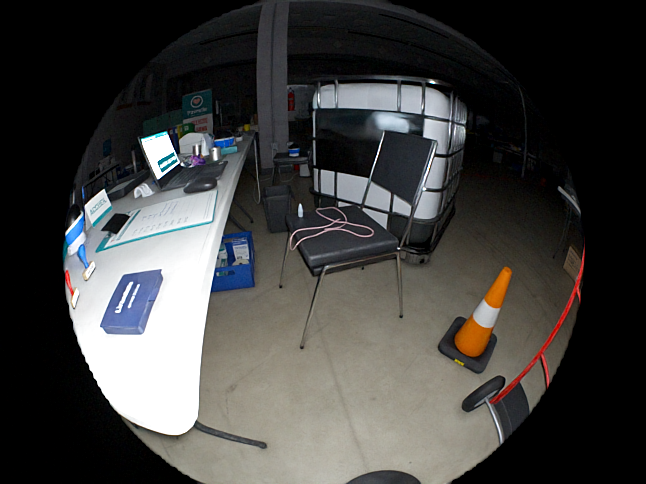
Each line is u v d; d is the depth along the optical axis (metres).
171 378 0.177
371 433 0.713
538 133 10.130
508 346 0.957
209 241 0.394
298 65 10.898
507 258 1.650
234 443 0.654
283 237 1.928
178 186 0.691
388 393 0.857
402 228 1.540
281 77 2.871
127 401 0.135
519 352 0.904
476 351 0.915
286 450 0.655
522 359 0.859
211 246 0.389
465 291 1.353
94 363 0.150
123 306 0.225
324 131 1.516
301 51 6.542
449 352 0.969
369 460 0.614
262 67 2.712
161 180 0.689
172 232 0.424
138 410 0.134
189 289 0.286
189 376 0.195
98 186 3.285
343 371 0.959
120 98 3.168
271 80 2.851
